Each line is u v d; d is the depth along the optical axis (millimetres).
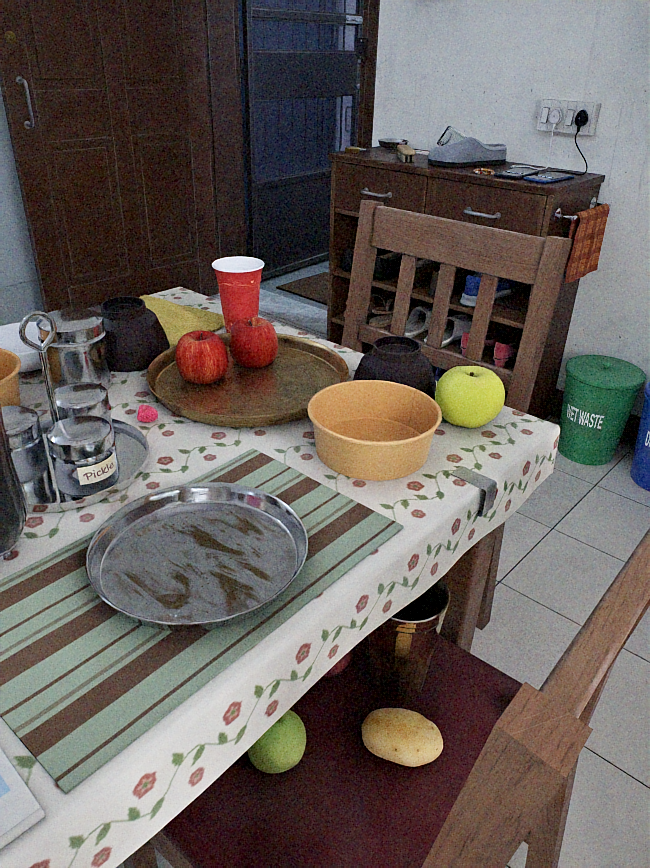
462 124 2304
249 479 714
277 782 752
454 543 710
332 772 764
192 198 3199
